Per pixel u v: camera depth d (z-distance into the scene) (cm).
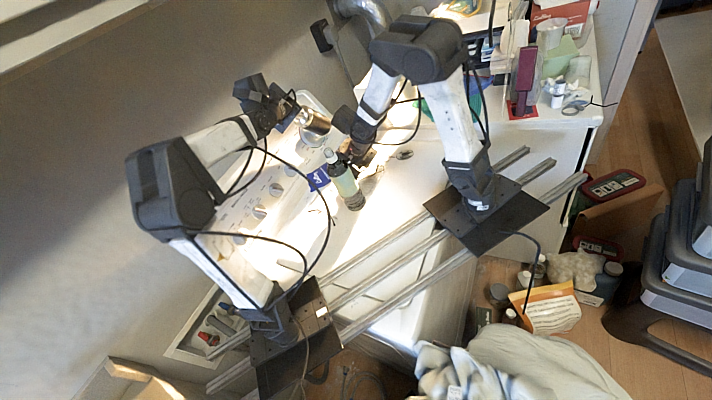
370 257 68.3
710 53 155.2
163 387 67.3
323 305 60.7
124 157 67.0
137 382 71.0
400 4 140.1
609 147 164.6
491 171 58.3
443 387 47.0
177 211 35.2
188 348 90.5
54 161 57.1
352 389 130.3
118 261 68.1
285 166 92.9
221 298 102.8
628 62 119.0
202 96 81.3
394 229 71.7
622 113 177.3
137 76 67.5
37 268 56.6
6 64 32.2
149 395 67.2
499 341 53.6
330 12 126.2
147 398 66.8
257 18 94.4
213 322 91.2
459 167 53.6
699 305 73.5
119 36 63.8
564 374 46.2
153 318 76.2
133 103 67.4
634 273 113.5
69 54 57.3
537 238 118.0
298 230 84.9
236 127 49.9
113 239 66.8
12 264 53.7
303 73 115.8
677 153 147.4
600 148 152.9
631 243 127.8
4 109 51.0
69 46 56.7
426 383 48.0
